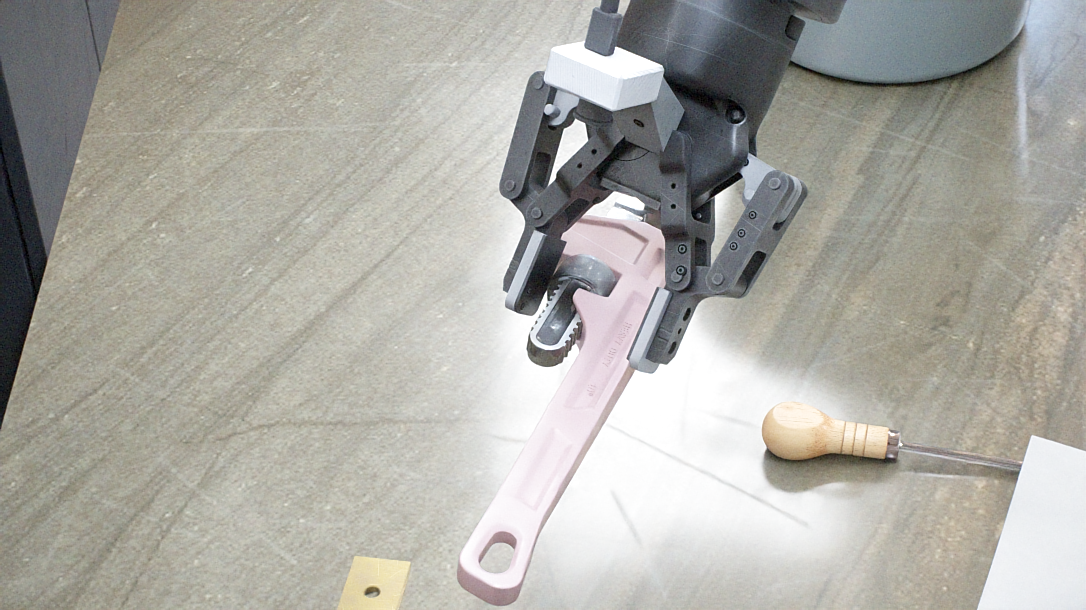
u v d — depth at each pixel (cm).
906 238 151.3
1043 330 144.0
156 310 149.1
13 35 203.2
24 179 207.4
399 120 163.5
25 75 206.9
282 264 152.0
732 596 128.5
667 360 102.7
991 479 134.4
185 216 156.3
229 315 148.4
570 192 103.6
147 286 150.9
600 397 100.2
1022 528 131.1
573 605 128.5
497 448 138.1
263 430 140.2
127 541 133.7
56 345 146.9
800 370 142.1
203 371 144.4
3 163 206.7
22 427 141.3
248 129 163.5
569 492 135.1
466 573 92.3
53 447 139.9
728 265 100.3
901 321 145.2
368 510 134.7
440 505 134.8
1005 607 126.9
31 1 209.1
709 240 103.2
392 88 166.5
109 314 149.0
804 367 142.3
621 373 101.5
